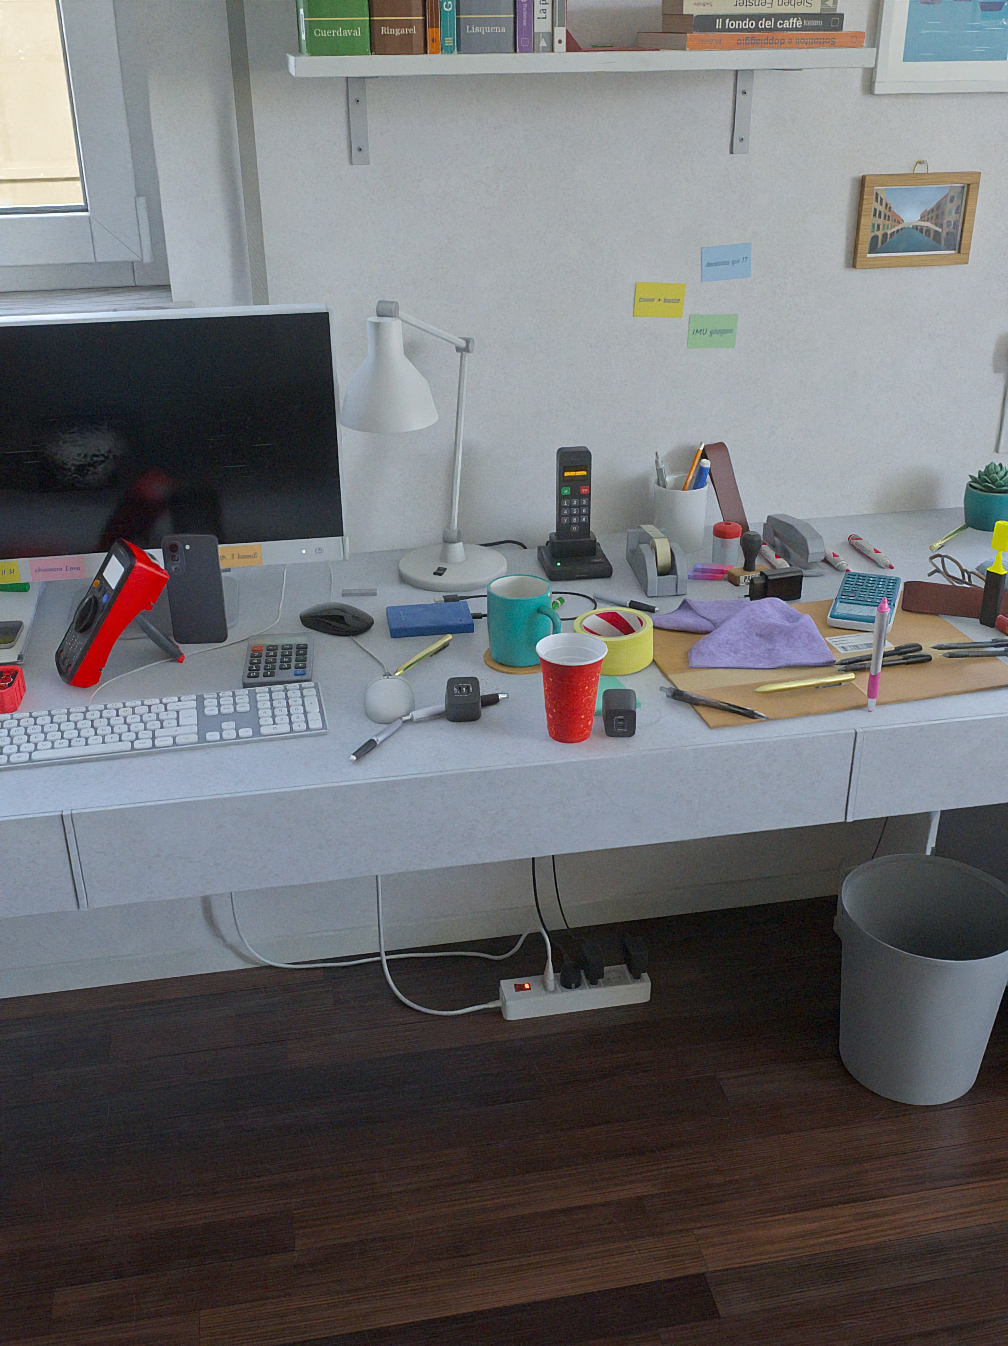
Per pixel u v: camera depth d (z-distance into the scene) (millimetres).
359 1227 1847
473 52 1591
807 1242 1817
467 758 1487
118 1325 1711
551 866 2387
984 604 1780
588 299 1949
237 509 1786
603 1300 1738
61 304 1832
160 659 1722
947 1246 1808
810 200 1945
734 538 1964
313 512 1806
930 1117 2019
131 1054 2159
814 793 1563
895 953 1909
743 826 1565
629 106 1841
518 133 1830
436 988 2298
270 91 1750
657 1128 2005
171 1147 1980
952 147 1949
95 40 1783
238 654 1733
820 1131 1997
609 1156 1957
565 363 1985
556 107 1824
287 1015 2240
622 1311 1723
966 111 1930
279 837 1454
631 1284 1760
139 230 1891
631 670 1665
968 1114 2024
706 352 2018
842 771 1556
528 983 2240
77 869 1422
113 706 1574
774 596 1857
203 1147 1980
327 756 1494
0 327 1634
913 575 1952
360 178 1818
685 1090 2075
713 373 2035
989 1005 1960
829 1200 1881
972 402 2137
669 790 1522
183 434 1730
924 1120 2014
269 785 1439
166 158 1762
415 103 1789
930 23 1860
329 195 1820
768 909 2490
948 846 2449
